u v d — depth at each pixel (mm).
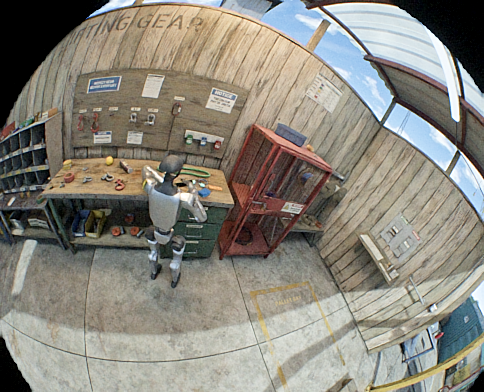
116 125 954
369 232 2100
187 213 1337
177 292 1552
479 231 522
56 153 666
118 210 1592
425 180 1269
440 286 1026
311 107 1425
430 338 1361
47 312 585
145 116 1029
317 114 1505
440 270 1067
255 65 978
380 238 1944
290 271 2409
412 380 744
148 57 627
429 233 1264
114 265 1385
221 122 1336
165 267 1676
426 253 1290
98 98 662
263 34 714
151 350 1048
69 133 714
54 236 926
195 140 1395
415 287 1305
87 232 1190
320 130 1684
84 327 815
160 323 1261
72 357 531
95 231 1268
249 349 1422
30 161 435
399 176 1635
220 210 1432
